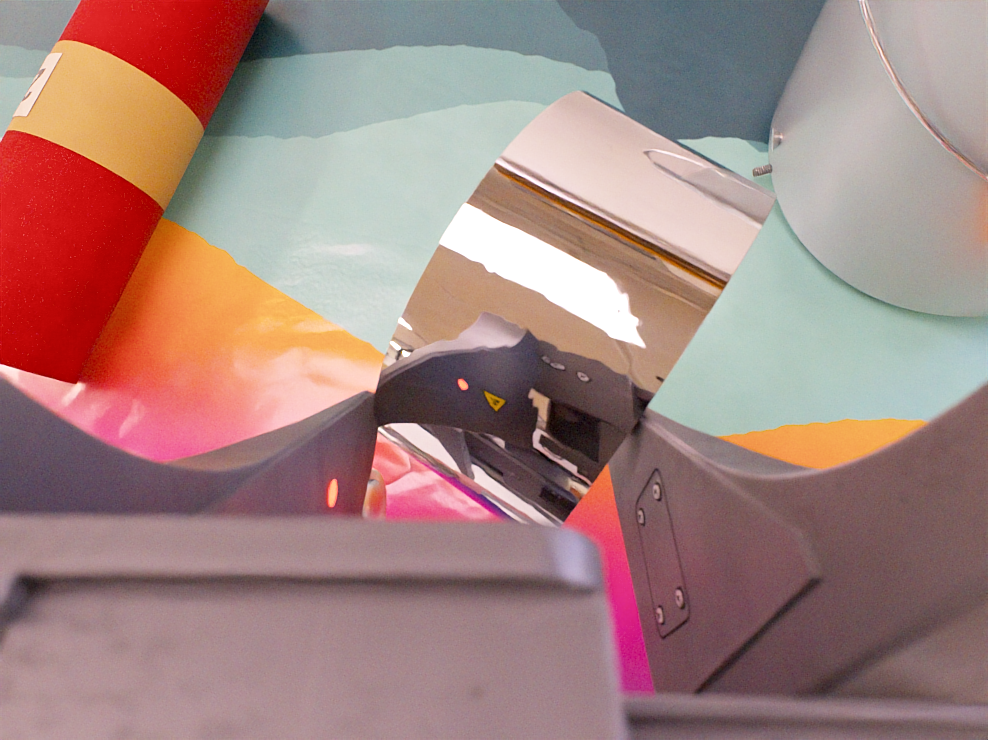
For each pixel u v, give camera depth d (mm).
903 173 277
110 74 349
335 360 393
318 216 415
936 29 227
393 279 403
